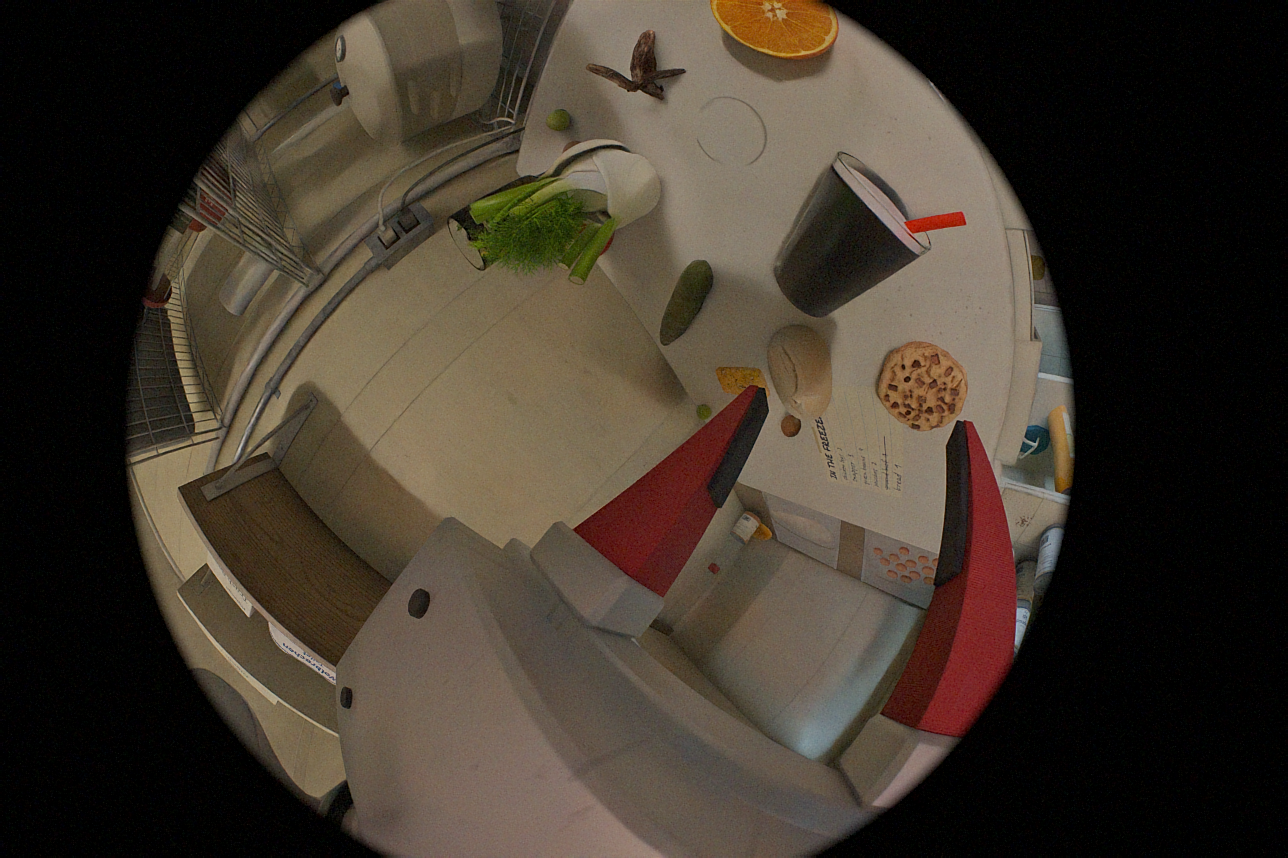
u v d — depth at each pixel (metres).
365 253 0.298
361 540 0.353
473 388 0.413
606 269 0.361
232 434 0.205
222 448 0.188
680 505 0.051
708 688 0.413
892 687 0.161
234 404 0.190
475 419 0.421
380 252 0.283
